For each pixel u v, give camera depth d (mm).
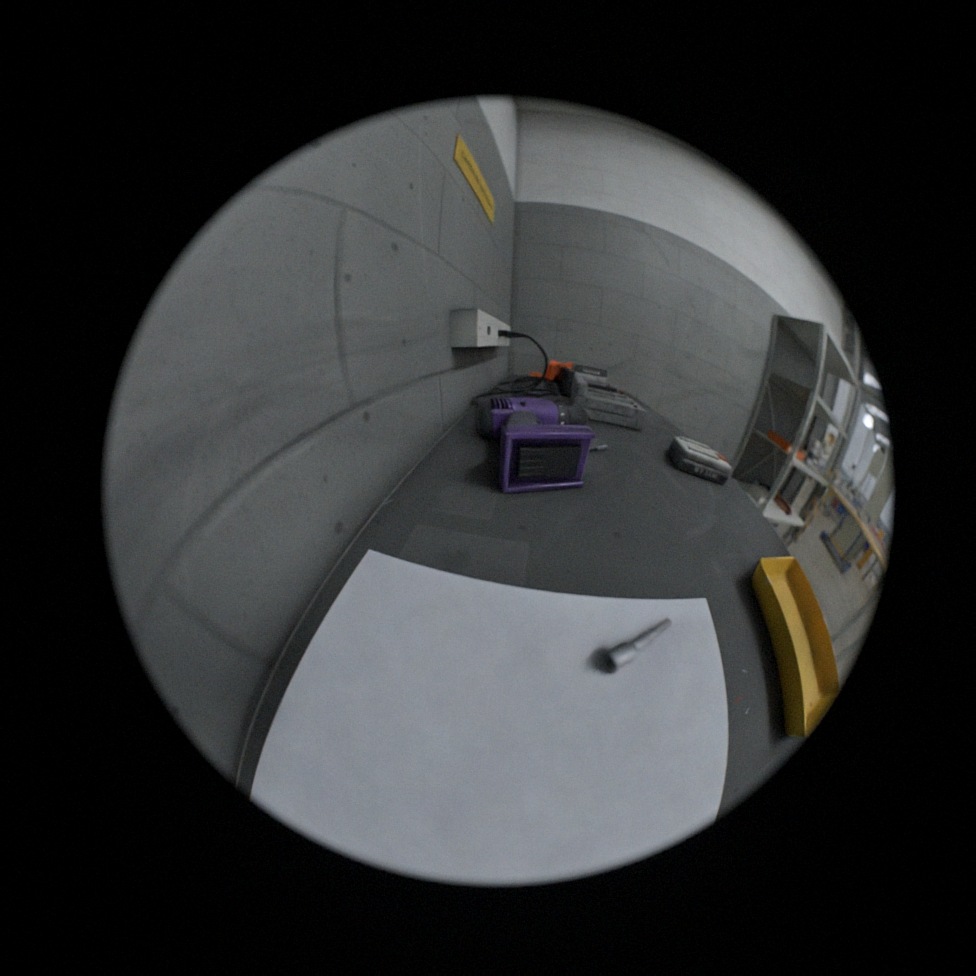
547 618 131
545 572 161
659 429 476
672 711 65
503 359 874
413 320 218
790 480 830
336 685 79
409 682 92
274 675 66
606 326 797
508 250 574
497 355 742
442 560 167
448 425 412
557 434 205
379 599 134
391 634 115
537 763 56
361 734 59
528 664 106
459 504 221
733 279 356
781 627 60
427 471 268
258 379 73
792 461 472
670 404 931
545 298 778
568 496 237
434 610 133
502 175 235
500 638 120
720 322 561
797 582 86
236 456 70
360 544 172
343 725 59
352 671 89
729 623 101
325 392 133
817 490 563
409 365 241
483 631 123
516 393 616
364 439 194
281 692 59
